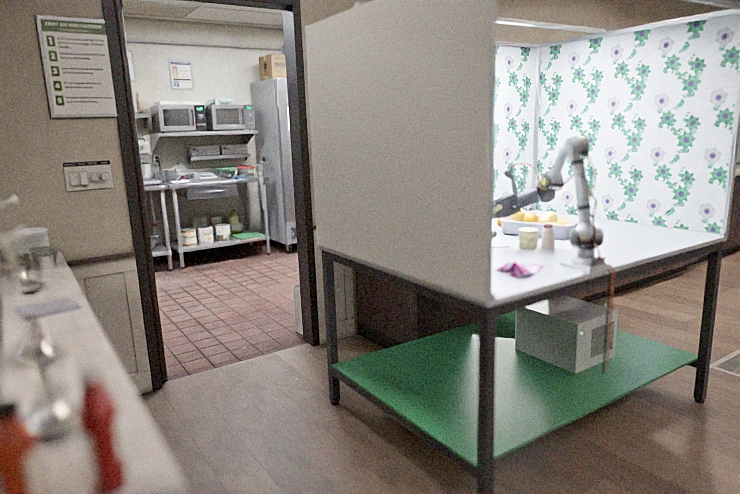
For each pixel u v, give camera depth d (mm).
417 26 1785
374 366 2700
